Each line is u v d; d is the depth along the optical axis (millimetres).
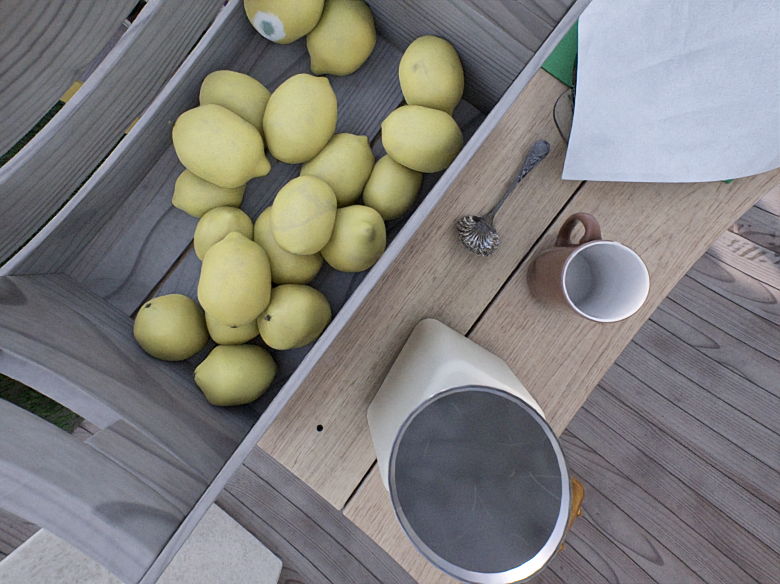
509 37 356
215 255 380
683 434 1316
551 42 283
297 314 403
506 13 335
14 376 347
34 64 322
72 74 344
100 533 274
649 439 1315
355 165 430
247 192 494
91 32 336
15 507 274
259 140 408
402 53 497
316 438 491
